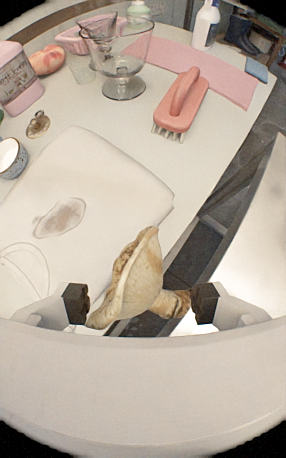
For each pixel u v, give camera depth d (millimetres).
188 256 1060
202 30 269
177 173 290
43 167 275
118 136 300
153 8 391
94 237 262
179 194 285
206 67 329
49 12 180
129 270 72
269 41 858
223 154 295
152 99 312
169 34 360
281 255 254
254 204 266
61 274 257
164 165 291
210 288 93
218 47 353
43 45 300
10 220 268
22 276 262
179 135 300
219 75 325
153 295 87
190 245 1069
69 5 194
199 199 283
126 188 269
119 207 266
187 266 1052
